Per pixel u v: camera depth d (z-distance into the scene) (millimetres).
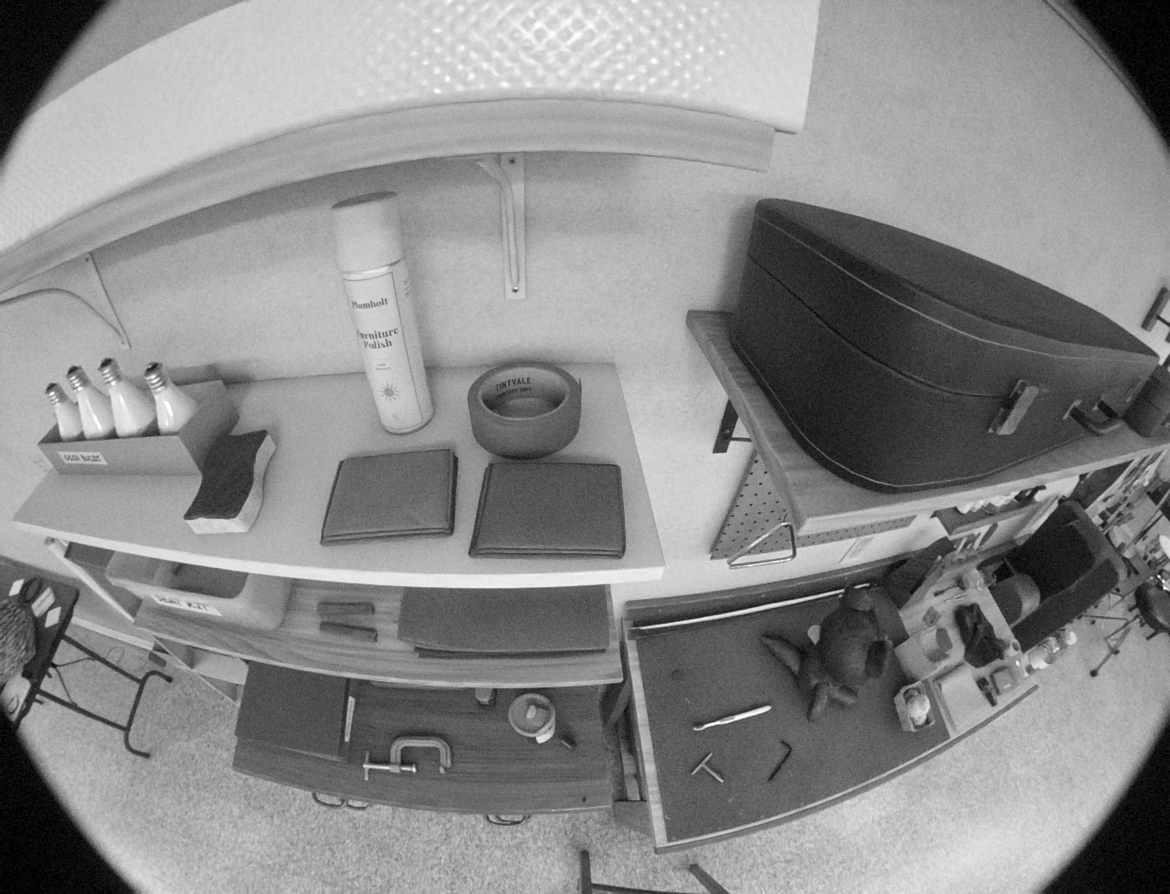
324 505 313
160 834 665
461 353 468
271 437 370
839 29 246
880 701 720
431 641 458
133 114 88
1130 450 313
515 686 469
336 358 449
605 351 485
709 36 114
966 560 939
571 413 365
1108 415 247
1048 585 840
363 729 661
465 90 124
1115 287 426
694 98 132
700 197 373
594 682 477
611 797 1186
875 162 340
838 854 913
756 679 801
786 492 266
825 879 846
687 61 122
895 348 198
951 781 1024
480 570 283
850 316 218
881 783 574
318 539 287
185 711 1106
